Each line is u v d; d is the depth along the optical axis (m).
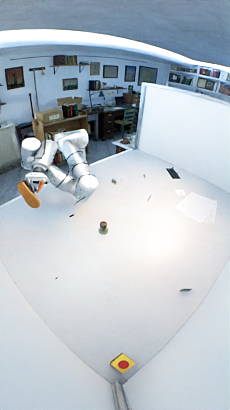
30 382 0.149
